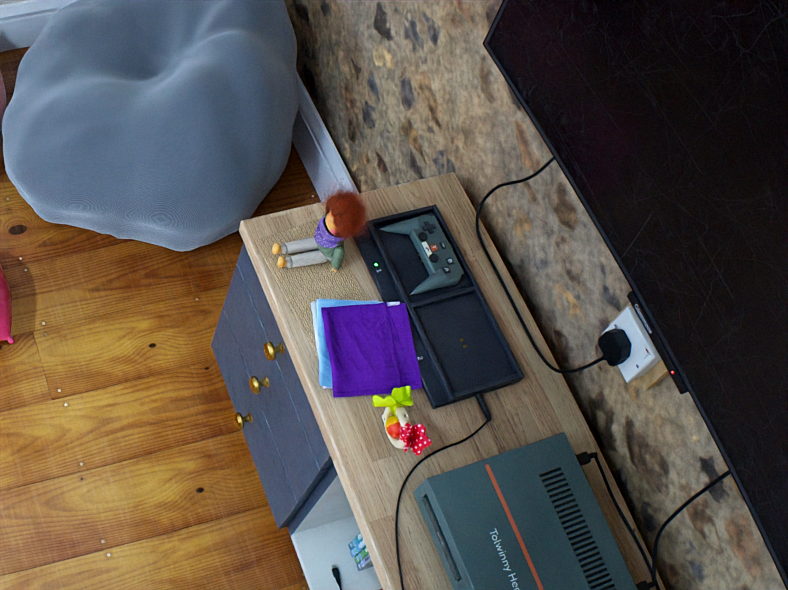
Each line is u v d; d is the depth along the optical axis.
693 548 1.371
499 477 1.425
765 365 1.023
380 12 2.058
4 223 2.422
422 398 1.573
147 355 2.231
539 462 1.437
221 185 2.107
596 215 1.295
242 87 2.067
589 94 1.262
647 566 1.405
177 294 2.318
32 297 2.310
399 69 2.037
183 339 2.254
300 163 2.530
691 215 1.112
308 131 2.458
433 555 1.430
